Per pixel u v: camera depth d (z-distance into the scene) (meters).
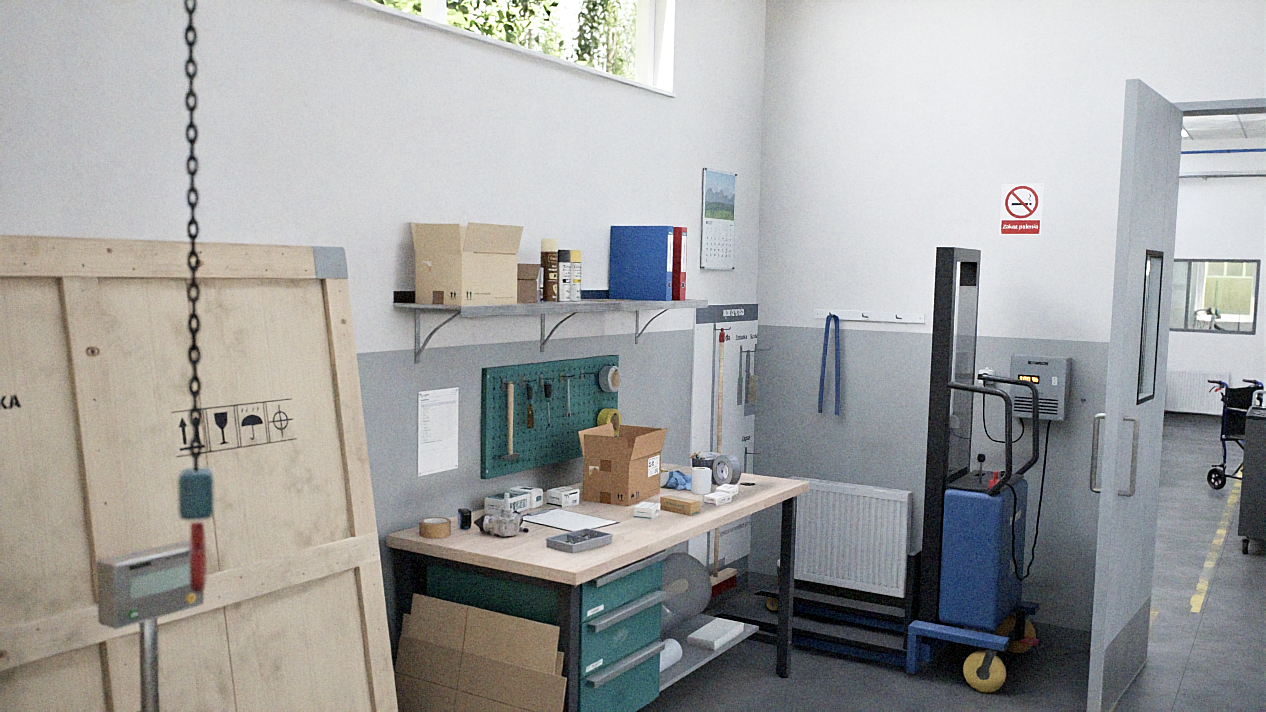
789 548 4.801
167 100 2.912
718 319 5.697
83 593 2.611
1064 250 5.235
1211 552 7.288
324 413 3.297
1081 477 5.261
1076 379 5.244
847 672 4.948
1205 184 13.887
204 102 3.009
